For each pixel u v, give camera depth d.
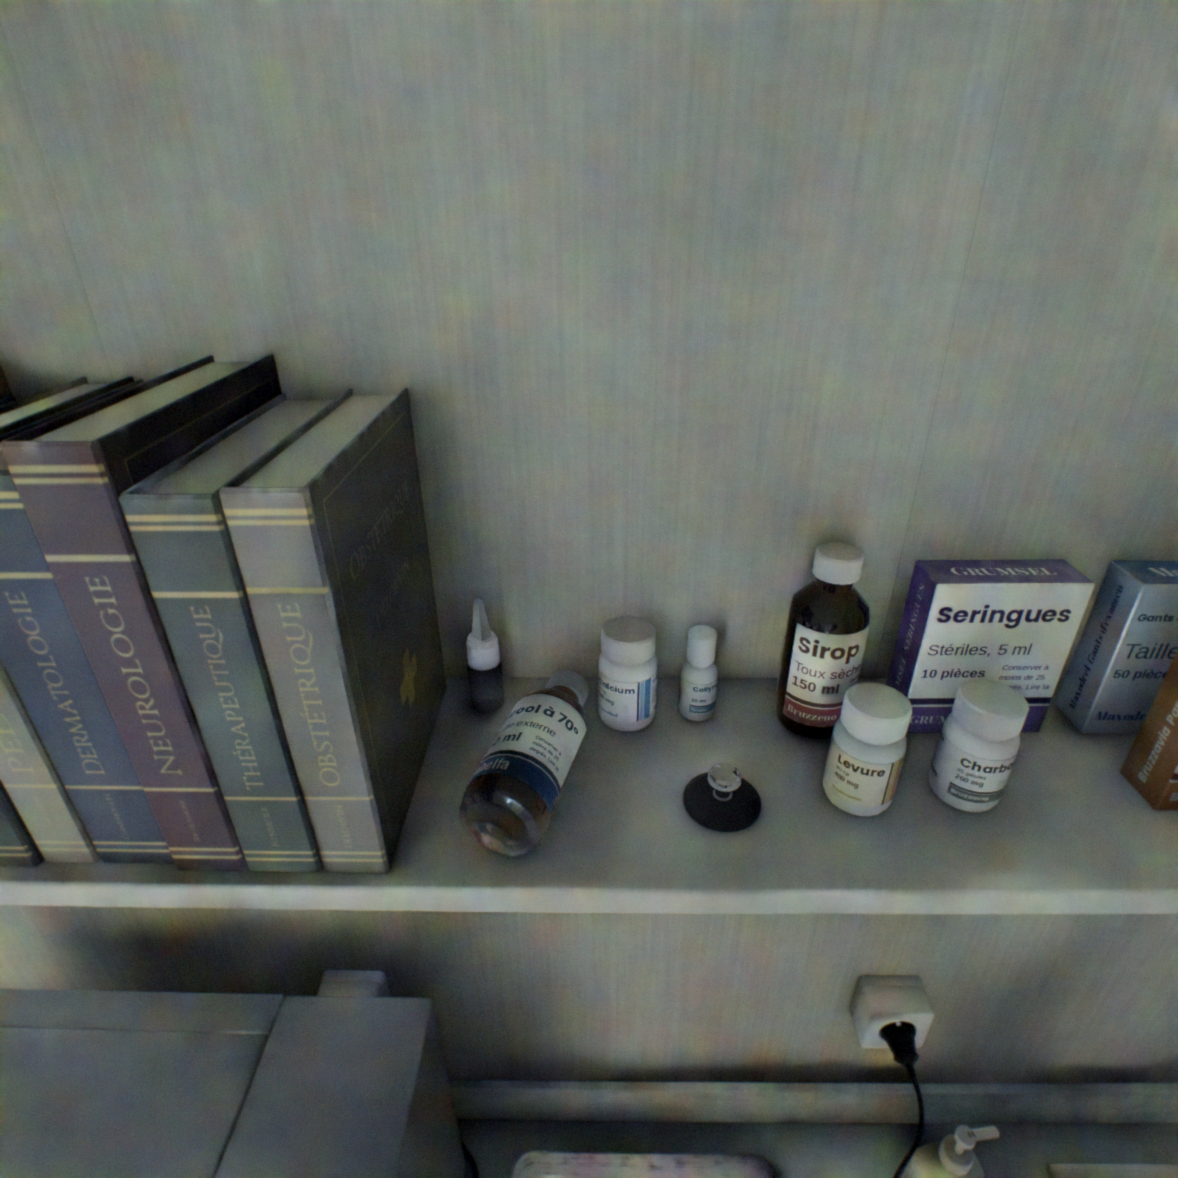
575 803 0.445
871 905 0.390
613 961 0.740
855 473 0.478
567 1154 0.769
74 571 0.307
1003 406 0.455
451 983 0.764
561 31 0.365
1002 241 0.409
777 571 0.515
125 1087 0.566
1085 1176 0.769
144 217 0.409
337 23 0.364
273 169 0.397
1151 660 0.465
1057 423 0.459
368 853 0.391
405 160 0.394
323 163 0.395
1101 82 0.371
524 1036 0.811
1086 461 0.471
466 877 0.397
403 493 0.430
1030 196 0.397
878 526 0.497
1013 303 0.425
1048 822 0.427
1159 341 0.434
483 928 0.717
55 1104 0.554
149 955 0.749
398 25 0.364
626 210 0.404
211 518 0.294
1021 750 0.483
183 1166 0.518
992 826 0.425
